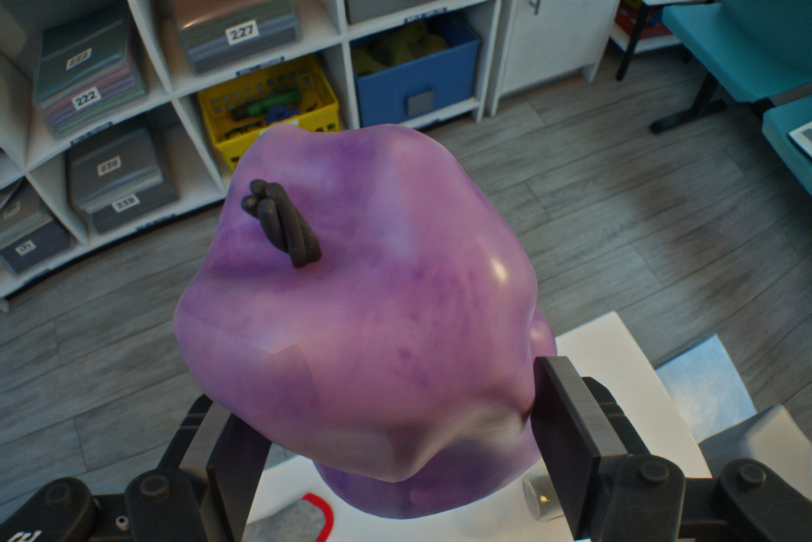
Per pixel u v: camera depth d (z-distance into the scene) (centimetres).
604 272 152.2
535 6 140.6
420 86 157.6
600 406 10.3
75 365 141.4
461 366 7.9
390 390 7.5
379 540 39.3
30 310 149.8
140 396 137.3
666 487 7.3
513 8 142.1
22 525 6.5
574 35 162.5
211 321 7.4
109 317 148.5
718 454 42.9
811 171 116.8
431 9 130.9
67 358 142.3
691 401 124.9
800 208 162.8
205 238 160.7
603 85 188.8
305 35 127.1
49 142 114.5
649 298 147.9
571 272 152.4
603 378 44.9
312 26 128.7
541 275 152.1
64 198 137.7
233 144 145.3
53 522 6.5
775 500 6.5
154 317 148.3
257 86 173.0
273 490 41.1
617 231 158.7
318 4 133.2
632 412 43.4
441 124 178.9
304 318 7.2
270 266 8.9
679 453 41.5
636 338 142.3
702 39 140.9
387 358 7.4
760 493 6.7
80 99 107.2
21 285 144.3
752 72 135.9
